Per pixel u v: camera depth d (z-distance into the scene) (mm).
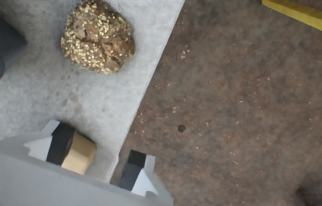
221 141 1553
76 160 538
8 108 579
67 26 488
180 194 1691
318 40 1341
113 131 586
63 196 116
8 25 509
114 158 608
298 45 1353
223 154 1581
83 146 561
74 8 488
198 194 1685
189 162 1610
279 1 1067
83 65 505
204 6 1313
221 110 1489
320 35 1332
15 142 144
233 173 1621
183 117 1514
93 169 621
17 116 584
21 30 522
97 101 564
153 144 1581
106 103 564
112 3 497
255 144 1549
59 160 167
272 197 1666
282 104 1461
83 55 491
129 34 502
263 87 1434
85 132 590
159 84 1456
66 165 542
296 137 1523
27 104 574
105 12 487
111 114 572
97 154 607
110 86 551
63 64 540
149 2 493
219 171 1621
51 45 529
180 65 1416
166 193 153
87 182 127
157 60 530
